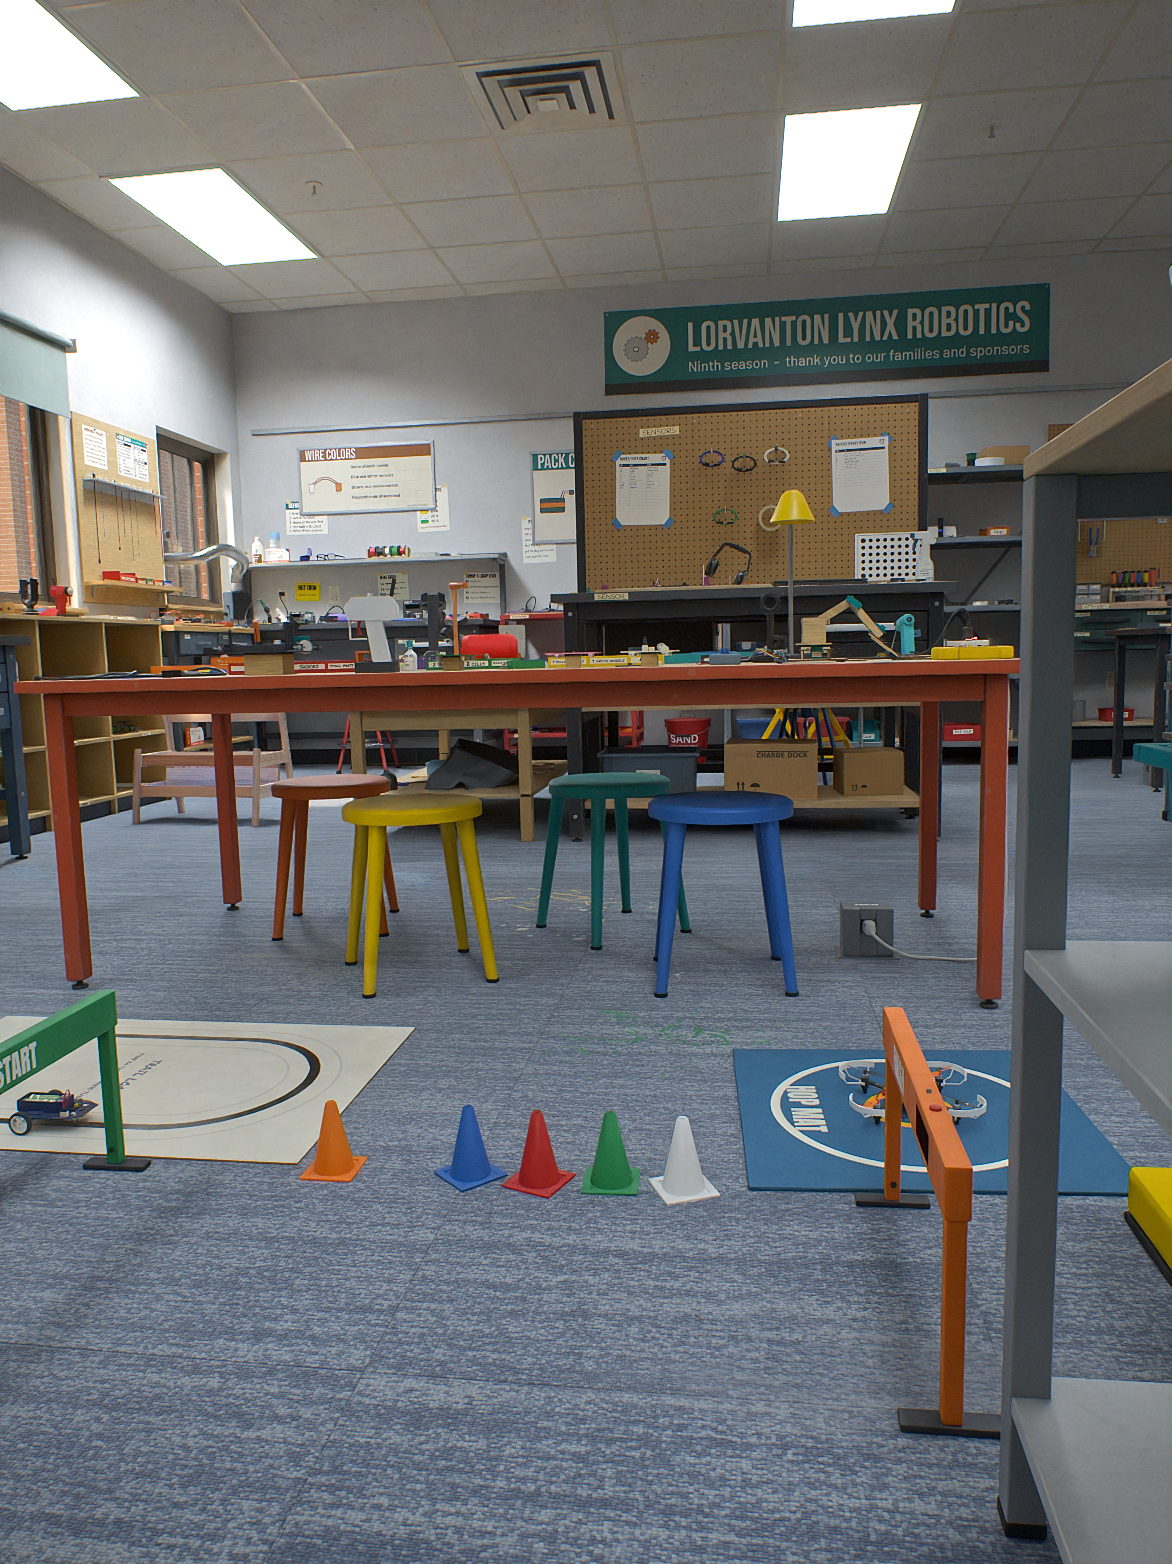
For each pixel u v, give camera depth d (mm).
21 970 2524
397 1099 1738
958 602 6307
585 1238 1311
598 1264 1254
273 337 7038
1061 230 5944
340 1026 2081
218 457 7040
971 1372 1049
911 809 4397
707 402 6708
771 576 4447
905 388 6538
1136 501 761
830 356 6568
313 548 7165
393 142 4750
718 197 5420
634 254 6179
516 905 3065
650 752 4413
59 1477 939
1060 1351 1076
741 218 5693
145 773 5608
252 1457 959
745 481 4417
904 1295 1178
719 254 6209
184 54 4005
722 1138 1571
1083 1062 1818
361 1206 1400
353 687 2202
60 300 5278
